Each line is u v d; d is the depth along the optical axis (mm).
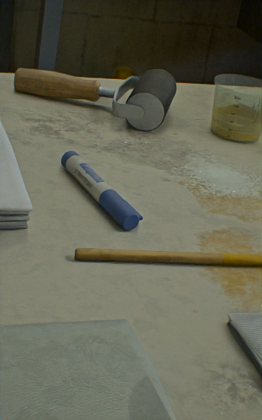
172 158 899
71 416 492
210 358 583
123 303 628
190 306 639
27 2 2656
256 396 553
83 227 725
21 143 869
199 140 961
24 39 2711
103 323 583
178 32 2863
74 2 2703
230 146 959
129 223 728
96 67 2833
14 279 633
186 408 530
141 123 951
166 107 950
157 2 2788
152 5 2788
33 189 776
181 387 548
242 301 658
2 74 1057
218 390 552
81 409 498
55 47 2089
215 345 598
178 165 884
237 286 677
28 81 993
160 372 559
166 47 2876
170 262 690
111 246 703
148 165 871
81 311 609
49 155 853
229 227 772
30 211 736
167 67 2913
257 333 603
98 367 538
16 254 666
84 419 491
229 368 576
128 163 867
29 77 993
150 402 516
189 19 2852
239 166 909
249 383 564
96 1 2723
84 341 560
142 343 586
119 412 502
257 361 575
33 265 655
